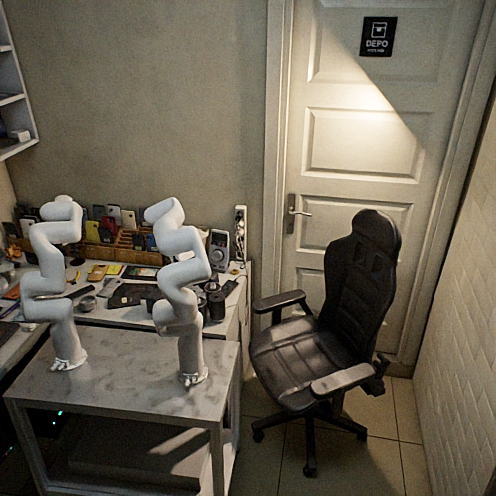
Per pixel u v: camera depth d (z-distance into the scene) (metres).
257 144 2.177
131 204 2.482
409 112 2.039
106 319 2.077
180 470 1.983
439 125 2.042
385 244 1.901
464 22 1.830
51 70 2.175
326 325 2.381
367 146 2.148
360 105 2.056
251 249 2.495
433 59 1.916
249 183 2.291
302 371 2.150
